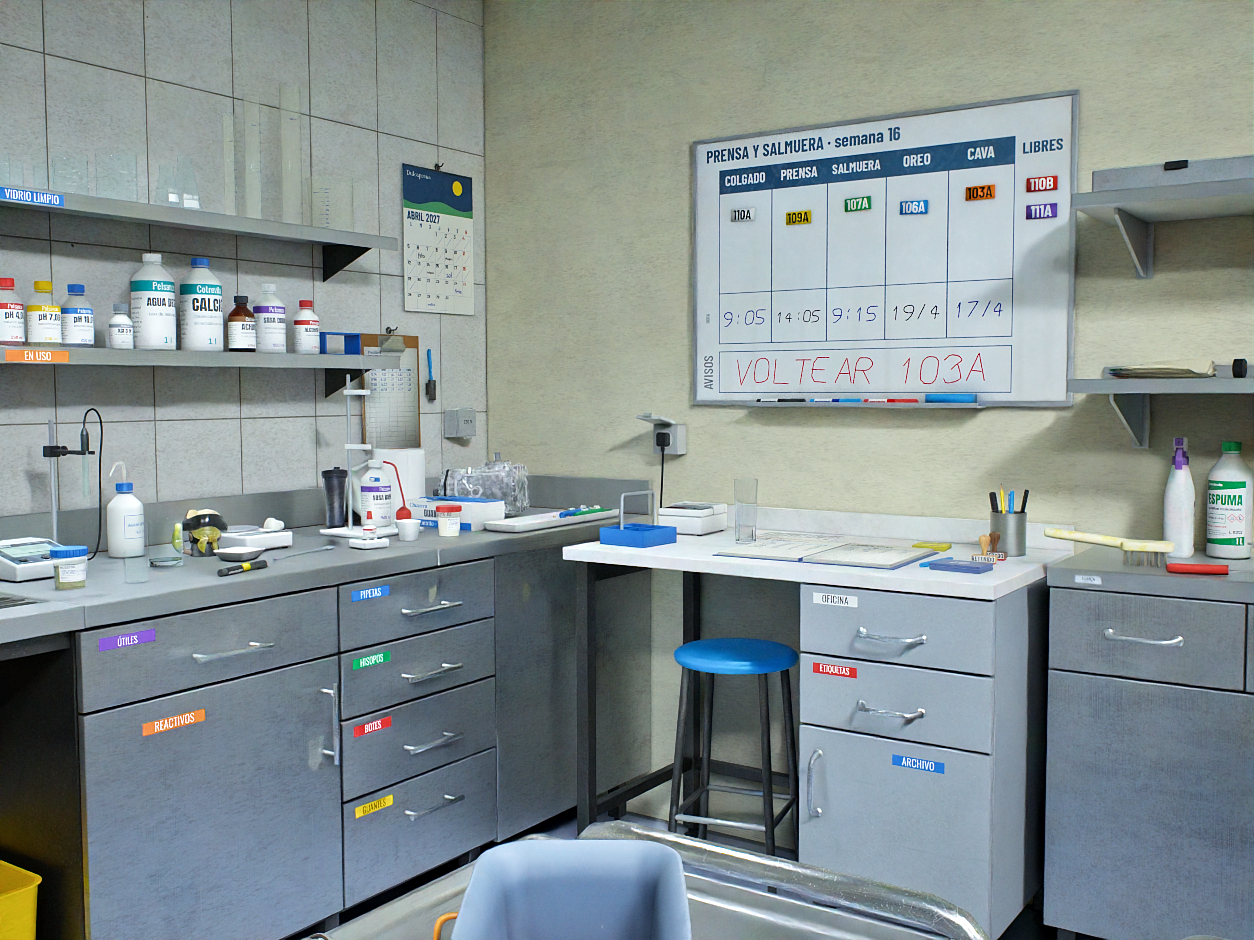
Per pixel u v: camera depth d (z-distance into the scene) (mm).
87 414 2736
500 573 2979
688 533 3179
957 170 2959
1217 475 2580
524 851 817
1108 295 2796
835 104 3145
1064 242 2828
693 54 3372
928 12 2995
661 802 3569
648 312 3501
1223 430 2677
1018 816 2563
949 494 3032
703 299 3377
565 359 3677
